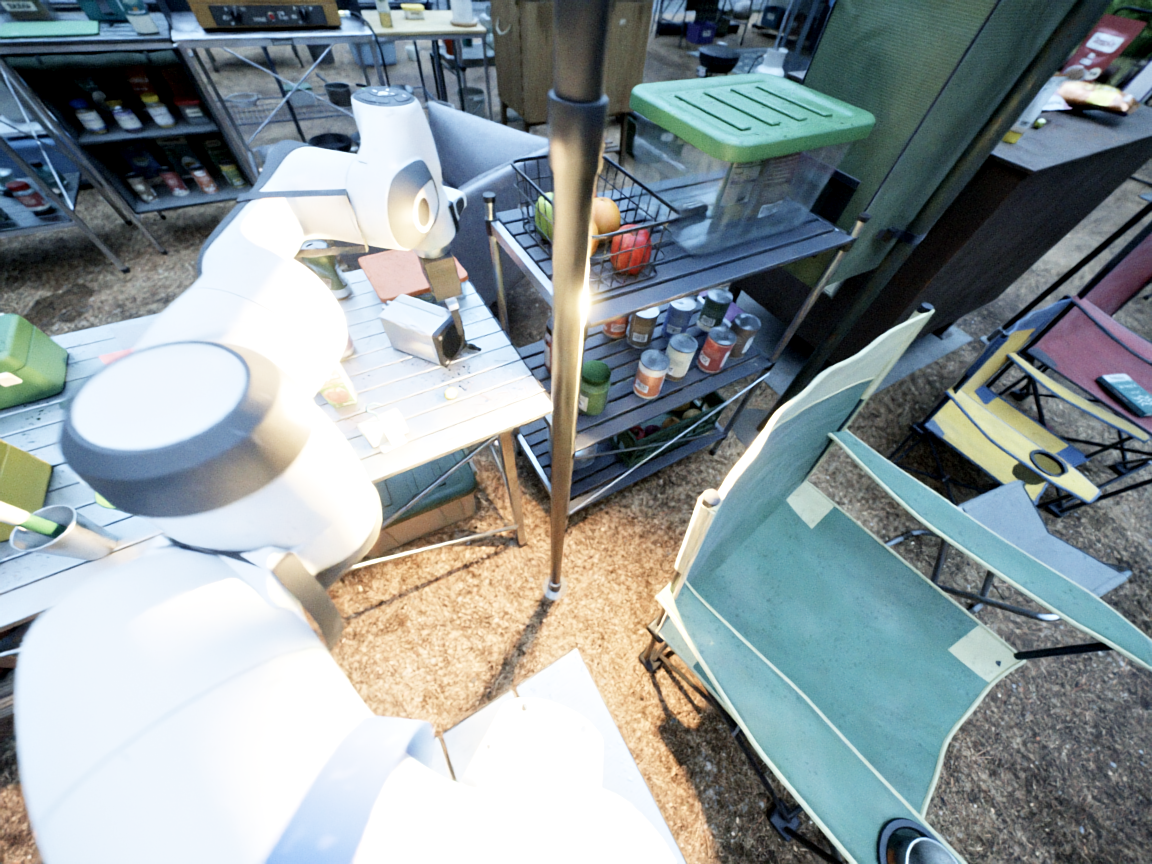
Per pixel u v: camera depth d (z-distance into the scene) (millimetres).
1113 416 1297
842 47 808
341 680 218
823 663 897
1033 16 690
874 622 941
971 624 896
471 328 872
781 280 1705
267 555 233
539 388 786
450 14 2212
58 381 696
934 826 1006
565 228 301
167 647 178
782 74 4112
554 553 947
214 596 204
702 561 887
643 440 1253
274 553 236
